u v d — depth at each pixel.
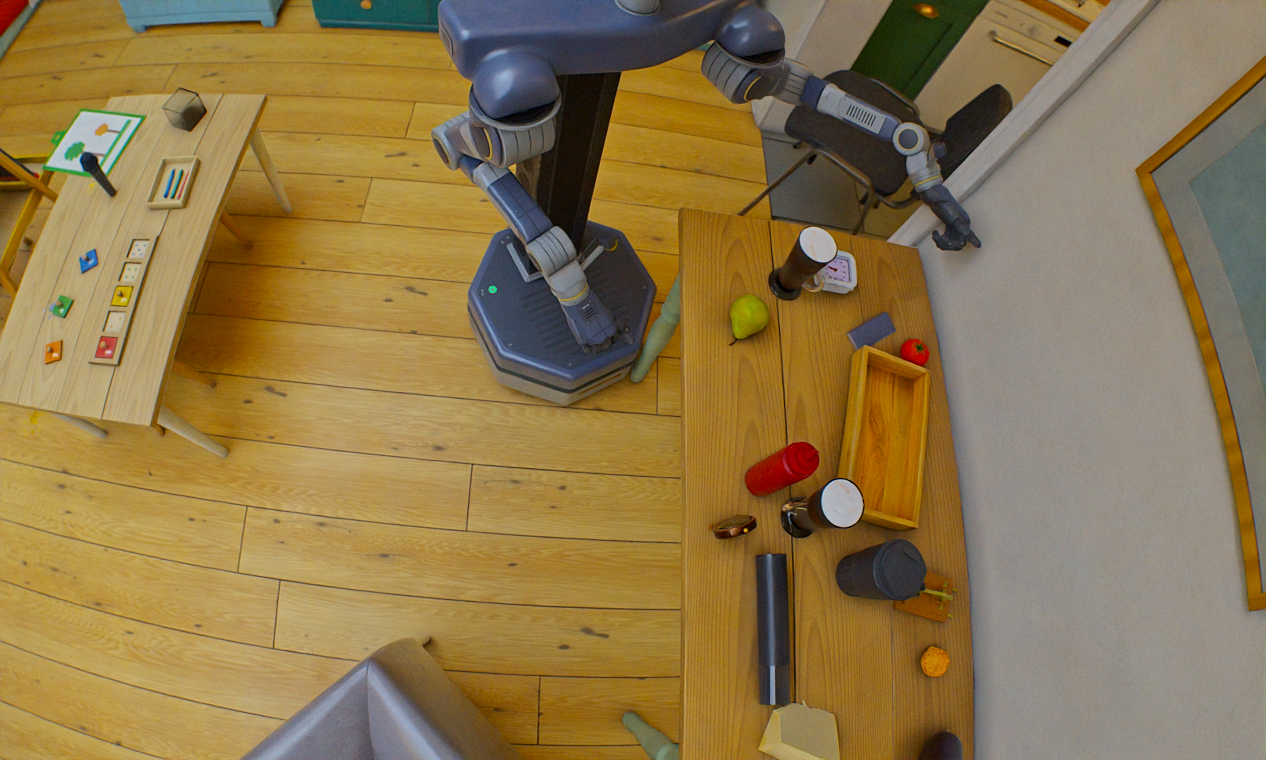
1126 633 0.647
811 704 0.864
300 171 1.920
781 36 0.894
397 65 2.174
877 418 1.066
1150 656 0.596
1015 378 0.962
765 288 1.136
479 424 1.723
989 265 1.049
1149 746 0.549
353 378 1.698
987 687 0.900
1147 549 0.643
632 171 2.167
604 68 0.821
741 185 2.241
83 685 1.187
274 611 1.414
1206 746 0.463
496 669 1.481
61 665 1.187
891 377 1.105
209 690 1.290
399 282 1.838
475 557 1.582
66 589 1.273
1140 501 0.670
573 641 1.546
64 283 1.129
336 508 1.554
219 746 1.238
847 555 0.961
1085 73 0.778
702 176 2.220
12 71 1.845
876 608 0.942
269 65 2.074
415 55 2.209
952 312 1.157
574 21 0.758
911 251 1.253
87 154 1.094
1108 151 0.756
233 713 1.283
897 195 2.402
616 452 1.769
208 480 1.499
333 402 1.660
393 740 0.795
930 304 1.234
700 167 2.235
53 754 1.074
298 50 2.126
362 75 2.126
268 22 2.124
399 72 2.161
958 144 1.628
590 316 1.095
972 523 1.029
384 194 1.945
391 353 1.749
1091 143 0.791
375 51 2.185
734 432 1.015
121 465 1.448
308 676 1.371
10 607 1.194
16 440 1.376
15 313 1.070
